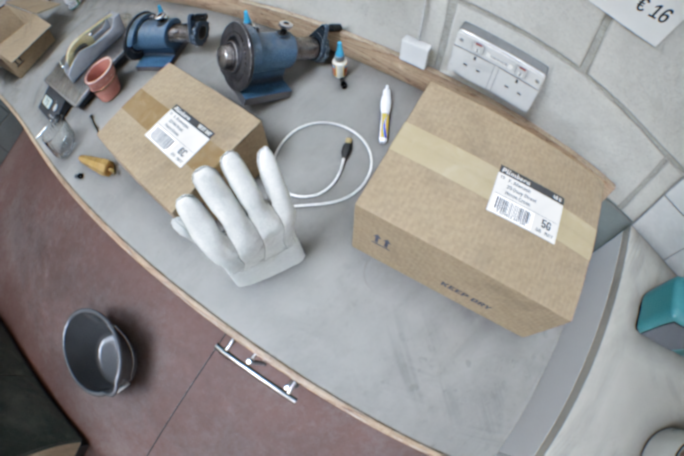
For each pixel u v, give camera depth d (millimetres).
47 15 962
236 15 782
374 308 559
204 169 350
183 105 559
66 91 689
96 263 1516
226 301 563
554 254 427
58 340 1372
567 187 460
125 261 1520
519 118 607
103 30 718
